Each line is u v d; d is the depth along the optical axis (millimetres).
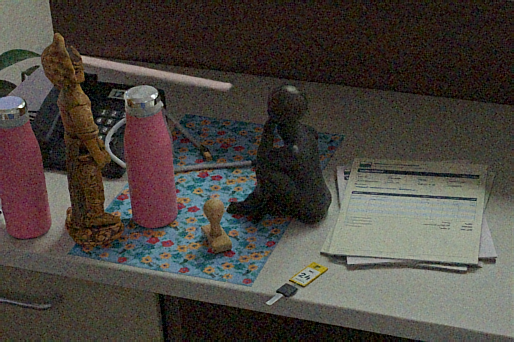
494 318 1781
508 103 2304
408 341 2650
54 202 2106
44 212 2008
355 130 2255
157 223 2011
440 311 1801
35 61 3731
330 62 2392
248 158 2191
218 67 2485
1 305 2095
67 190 2137
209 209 1930
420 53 2317
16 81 3646
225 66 2478
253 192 1998
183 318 2012
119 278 1945
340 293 1850
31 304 2015
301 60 2412
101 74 2501
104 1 2503
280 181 1968
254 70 2459
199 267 1924
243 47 2443
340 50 2372
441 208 2004
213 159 2195
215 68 2488
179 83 2449
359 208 2017
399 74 2353
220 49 2463
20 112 1921
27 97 2435
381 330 1817
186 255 1953
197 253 1956
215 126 2294
